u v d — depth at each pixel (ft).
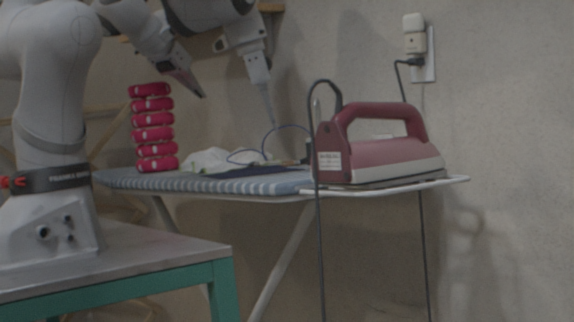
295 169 5.373
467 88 5.104
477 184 5.248
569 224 4.837
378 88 5.648
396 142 4.503
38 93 3.428
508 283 5.277
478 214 5.306
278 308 7.182
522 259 5.149
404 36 5.225
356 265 6.284
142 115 6.071
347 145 4.174
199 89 6.203
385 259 6.035
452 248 5.541
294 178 4.755
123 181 5.816
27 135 3.491
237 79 6.800
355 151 4.222
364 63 5.682
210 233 7.702
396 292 6.042
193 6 4.957
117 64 8.326
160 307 8.625
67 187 3.624
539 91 4.740
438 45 5.176
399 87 5.506
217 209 7.509
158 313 8.633
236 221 7.324
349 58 5.775
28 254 3.504
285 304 7.090
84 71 3.516
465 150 5.245
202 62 7.126
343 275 6.425
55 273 3.333
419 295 5.879
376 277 6.156
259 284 7.305
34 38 3.291
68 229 3.641
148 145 6.149
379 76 5.612
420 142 4.712
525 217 5.049
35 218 3.505
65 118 3.562
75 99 3.579
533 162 4.902
